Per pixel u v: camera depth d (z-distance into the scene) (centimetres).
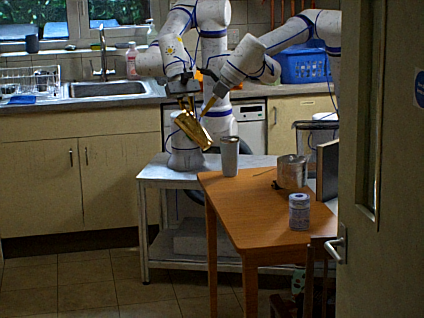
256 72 320.2
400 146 174.0
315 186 341.5
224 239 418.6
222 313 393.4
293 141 468.3
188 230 431.3
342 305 220.7
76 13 496.8
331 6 511.5
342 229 214.1
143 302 407.1
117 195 459.0
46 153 445.0
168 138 421.9
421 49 160.2
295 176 320.8
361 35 191.2
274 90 455.5
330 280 424.9
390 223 182.9
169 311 397.0
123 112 446.1
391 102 176.8
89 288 424.3
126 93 488.5
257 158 434.6
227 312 394.3
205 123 409.4
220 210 317.4
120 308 401.6
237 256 420.0
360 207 201.2
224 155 354.7
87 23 500.1
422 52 159.8
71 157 444.8
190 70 346.9
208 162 430.3
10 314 399.0
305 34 361.8
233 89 455.7
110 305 405.0
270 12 505.7
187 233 427.3
